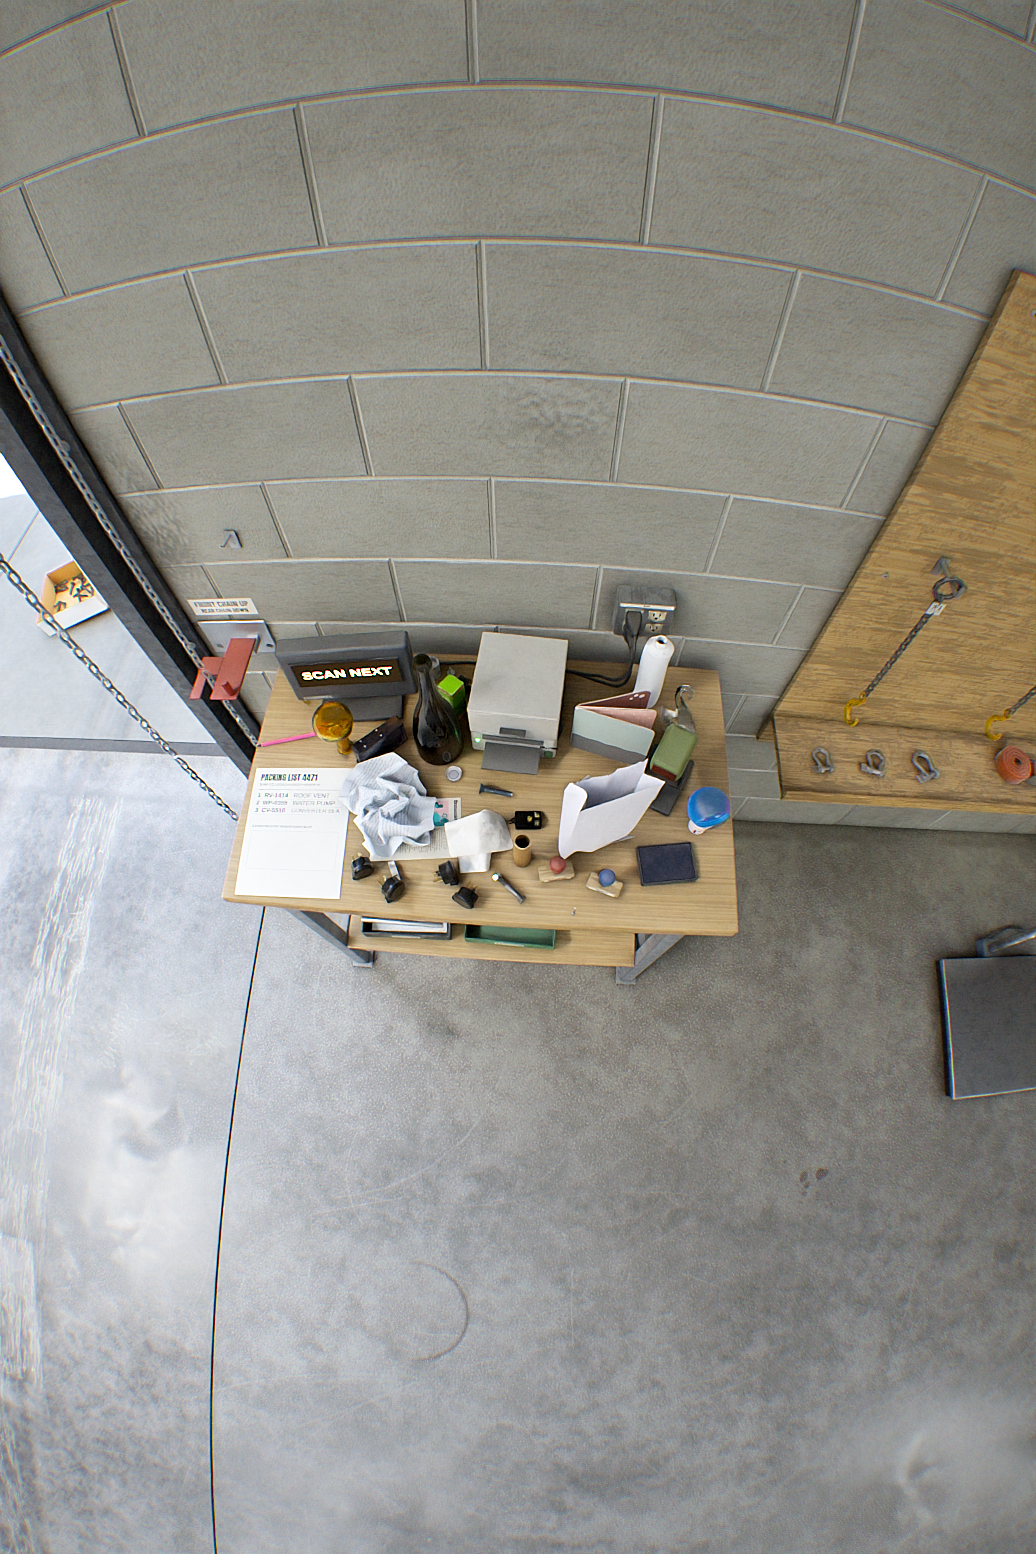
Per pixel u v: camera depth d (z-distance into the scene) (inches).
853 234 22.62
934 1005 77.93
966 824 86.13
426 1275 65.59
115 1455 50.90
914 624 47.64
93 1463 49.62
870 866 86.73
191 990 80.16
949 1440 50.50
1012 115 14.08
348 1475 53.17
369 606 52.98
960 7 9.99
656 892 47.55
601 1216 68.60
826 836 88.79
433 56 16.93
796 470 36.93
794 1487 50.53
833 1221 66.81
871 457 34.94
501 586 50.02
